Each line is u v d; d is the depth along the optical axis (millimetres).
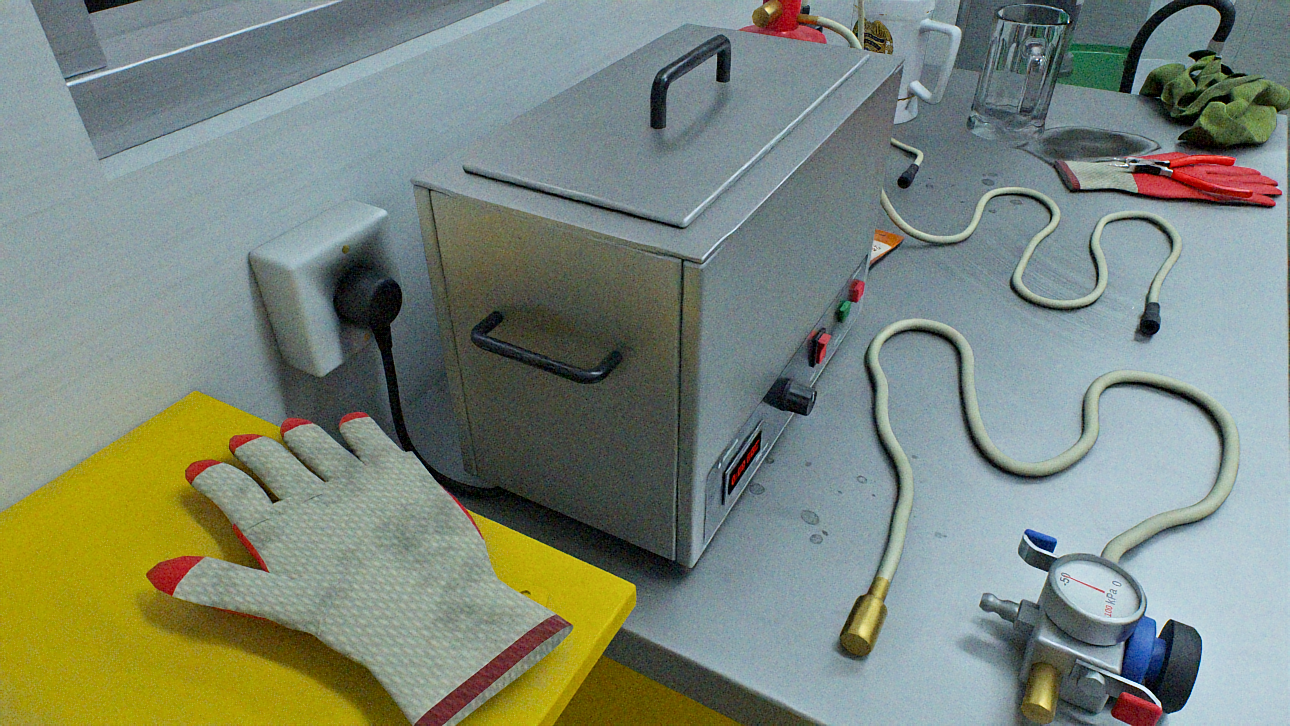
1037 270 857
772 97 566
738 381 517
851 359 743
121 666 372
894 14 1072
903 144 1084
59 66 438
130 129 471
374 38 597
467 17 672
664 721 581
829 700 490
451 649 351
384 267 580
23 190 412
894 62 633
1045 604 487
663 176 473
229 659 374
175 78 485
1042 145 1094
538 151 499
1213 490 608
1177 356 745
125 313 471
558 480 565
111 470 466
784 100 561
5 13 386
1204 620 534
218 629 386
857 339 766
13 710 358
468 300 514
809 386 680
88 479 461
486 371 542
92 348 461
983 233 917
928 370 730
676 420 482
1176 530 591
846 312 698
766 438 611
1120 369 731
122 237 458
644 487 526
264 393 570
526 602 374
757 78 594
